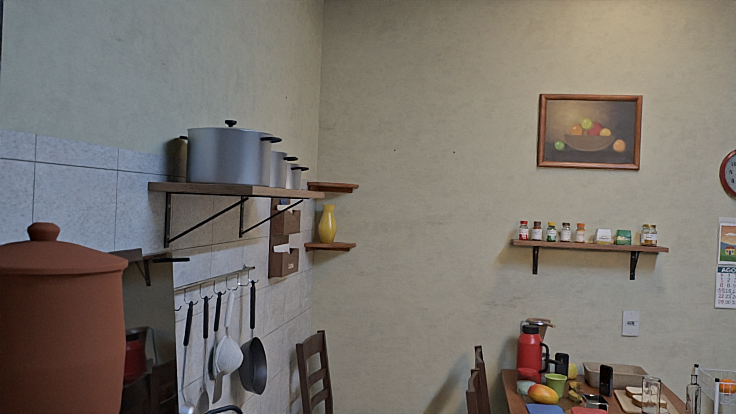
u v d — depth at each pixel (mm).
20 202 1228
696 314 3321
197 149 1762
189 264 1988
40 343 845
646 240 3250
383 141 3542
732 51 3306
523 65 3444
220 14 2153
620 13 3380
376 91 3549
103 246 1514
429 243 3505
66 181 1365
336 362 3569
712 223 3313
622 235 3273
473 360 3470
